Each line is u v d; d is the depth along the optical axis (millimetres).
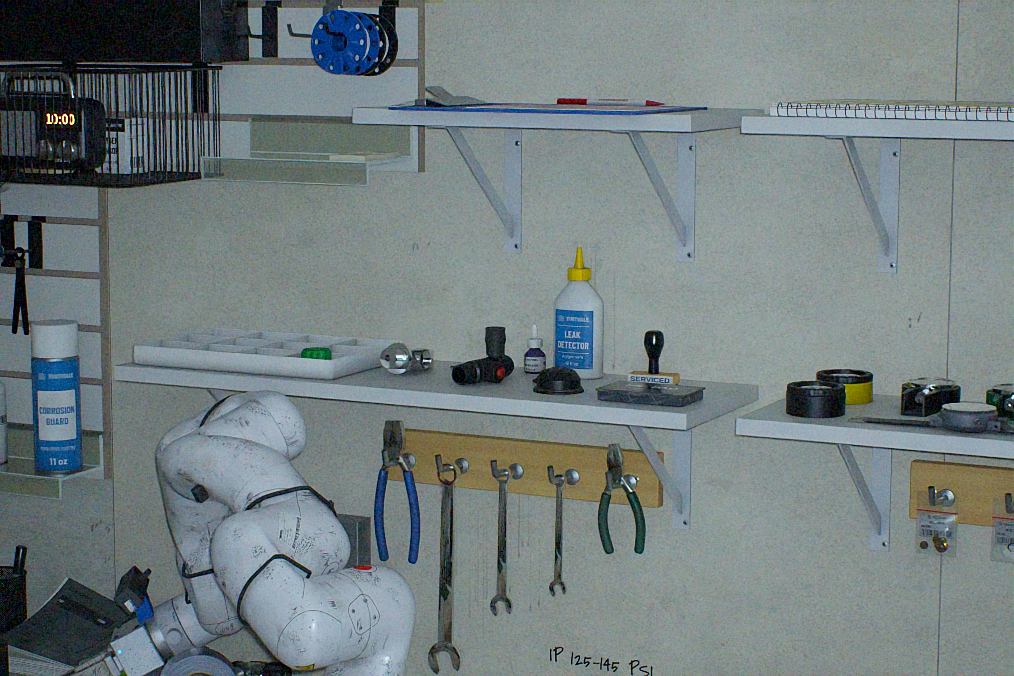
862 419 2511
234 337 2999
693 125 2523
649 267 2820
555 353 2823
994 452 2406
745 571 2812
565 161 2854
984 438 2412
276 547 2383
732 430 2797
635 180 2814
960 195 2632
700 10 2748
